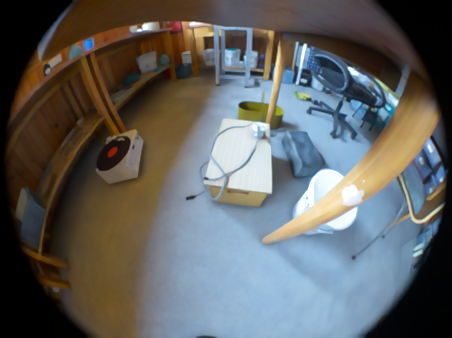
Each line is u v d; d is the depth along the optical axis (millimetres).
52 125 491
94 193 694
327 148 934
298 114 1207
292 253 524
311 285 401
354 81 689
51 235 369
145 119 1183
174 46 1850
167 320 302
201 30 1259
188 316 336
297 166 732
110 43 501
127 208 657
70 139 605
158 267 483
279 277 458
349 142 993
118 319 214
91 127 685
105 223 581
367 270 338
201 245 568
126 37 613
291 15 83
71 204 607
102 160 661
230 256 537
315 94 1595
